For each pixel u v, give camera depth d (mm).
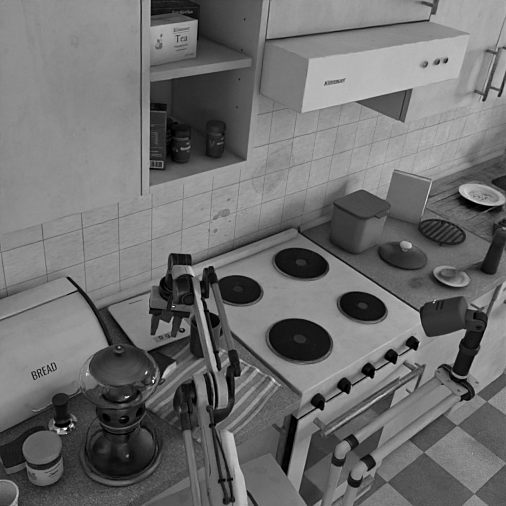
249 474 1343
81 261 1686
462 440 2710
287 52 1255
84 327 1514
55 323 1487
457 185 2742
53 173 1115
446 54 1526
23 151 1056
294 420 1689
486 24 1823
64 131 1089
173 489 1460
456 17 1705
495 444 2710
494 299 2325
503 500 2472
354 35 1414
